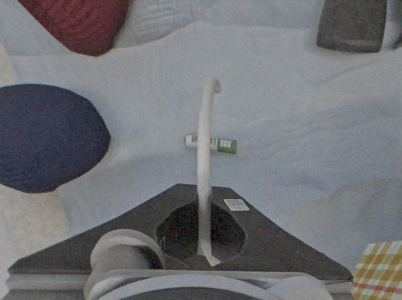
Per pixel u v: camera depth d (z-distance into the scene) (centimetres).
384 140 30.0
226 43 28.5
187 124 28.2
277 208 29.0
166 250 11.9
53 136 22.9
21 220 27.1
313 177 29.3
